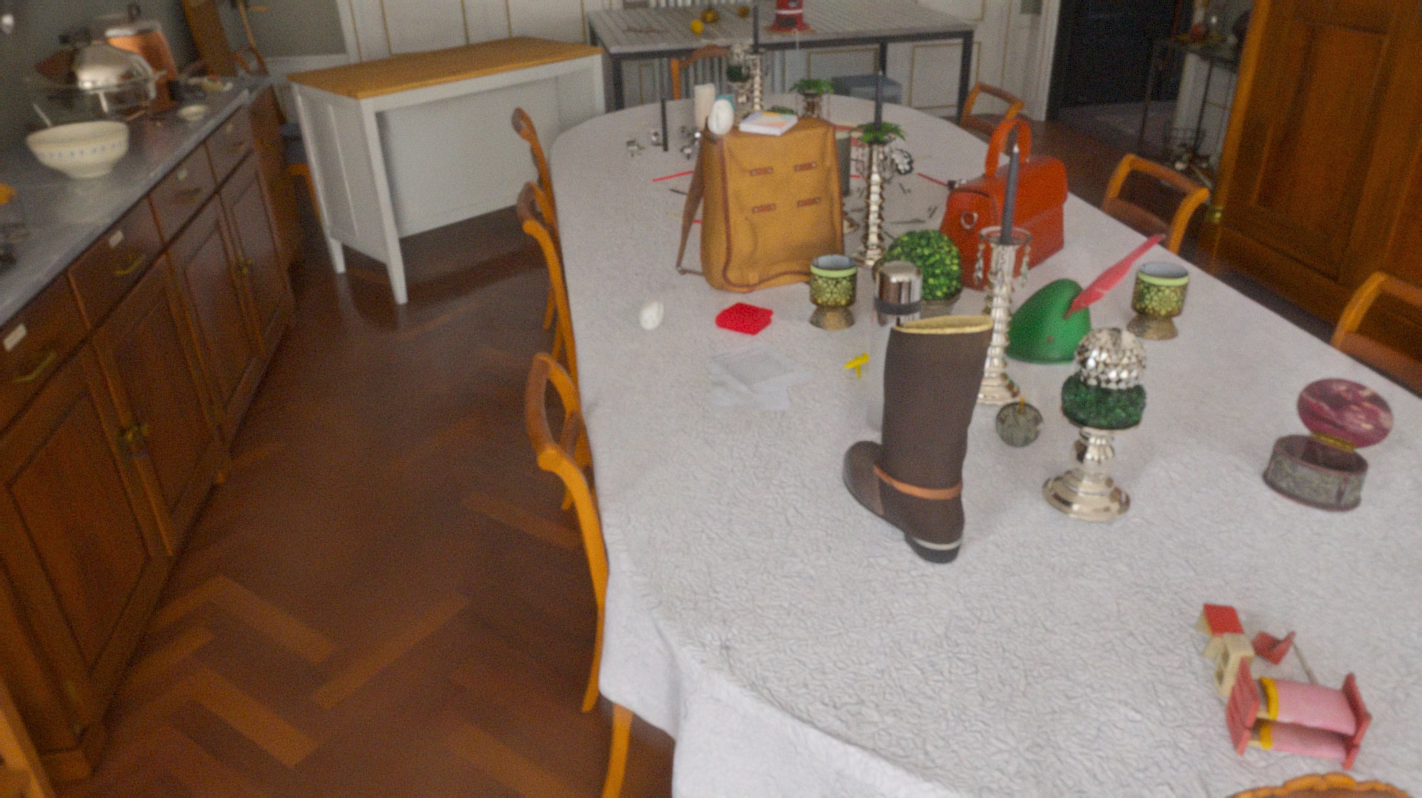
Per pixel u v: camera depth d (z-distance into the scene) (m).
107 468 2.311
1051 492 1.621
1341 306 3.610
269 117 4.458
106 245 2.432
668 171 3.390
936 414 1.384
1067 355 2.065
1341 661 1.296
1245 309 2.260
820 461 1.755
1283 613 1.379
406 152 4.445
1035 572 1.472
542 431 1.585
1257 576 1.449
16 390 1.961
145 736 2.210
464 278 4.582
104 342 2.361
